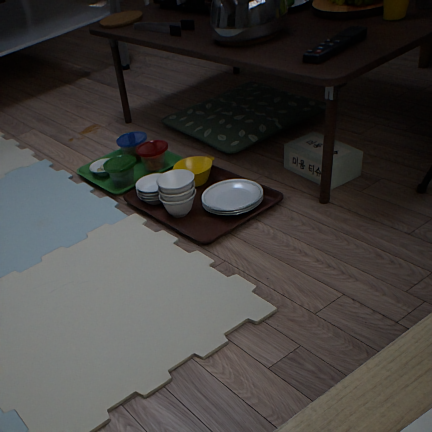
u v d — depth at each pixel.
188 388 1.019
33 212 1.616
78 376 1.080
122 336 1.143
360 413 0.357
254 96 1.852
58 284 1.323
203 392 1.005
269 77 2.088
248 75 2.144
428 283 1.107
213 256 1.309
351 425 0.352
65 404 1.032
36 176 1.795
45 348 1.160
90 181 1.719
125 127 1.987
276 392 0.974
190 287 1.221
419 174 1.406
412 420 0.346
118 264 1.339
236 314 1.129
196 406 0.984
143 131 1.930
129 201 1.534
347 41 1.209
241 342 1.081
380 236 1.248
